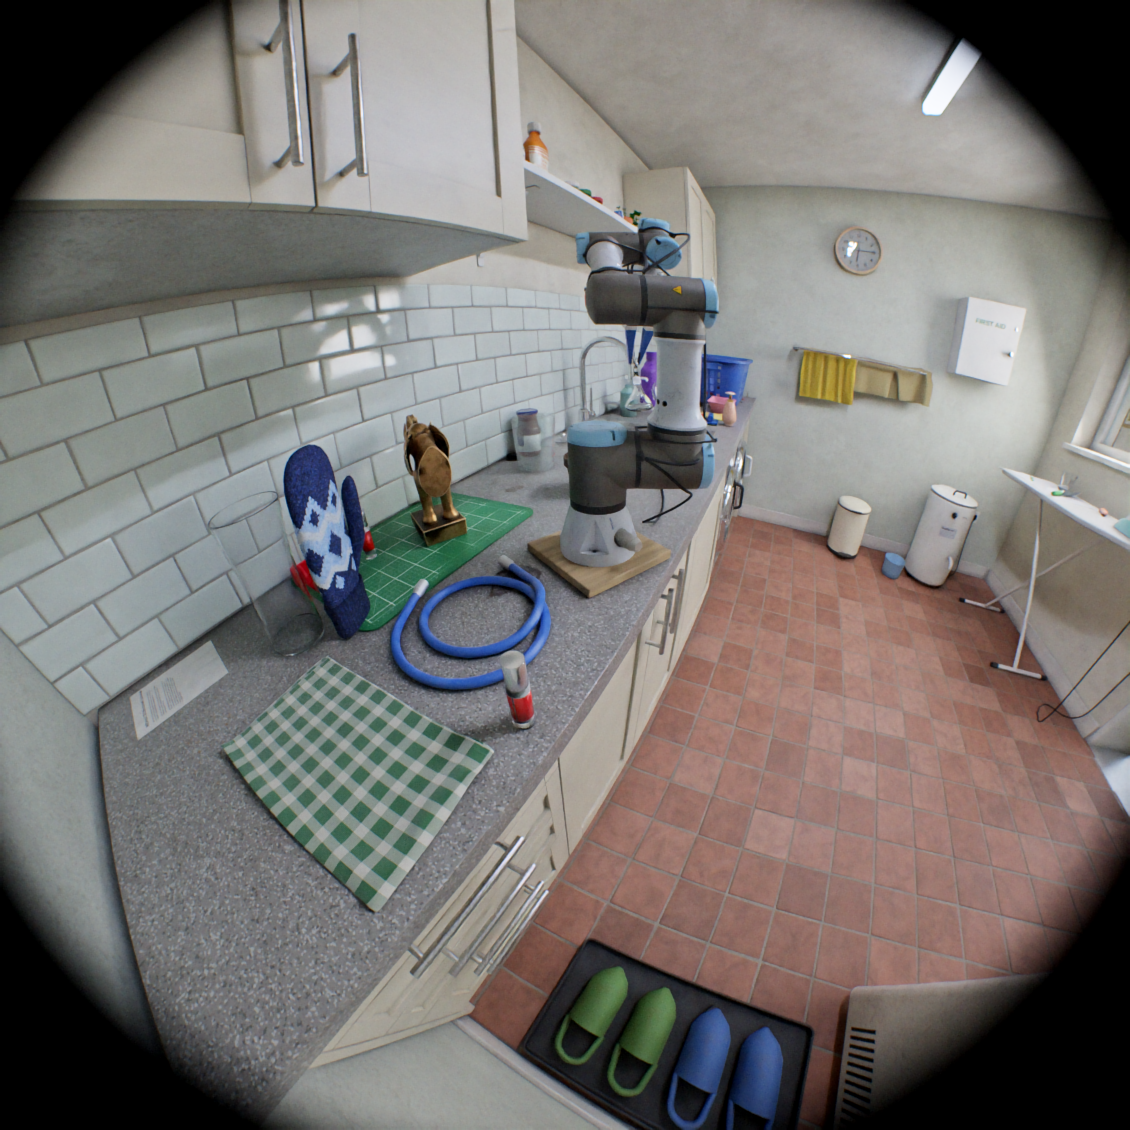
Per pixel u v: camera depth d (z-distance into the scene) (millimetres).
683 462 535
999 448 1445
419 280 723
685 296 413
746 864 827
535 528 770
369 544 681
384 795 302
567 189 703
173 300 333
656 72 732
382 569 662
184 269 268
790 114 829
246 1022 114
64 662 285
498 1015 527
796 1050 378
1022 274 966
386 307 672
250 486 540
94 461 299
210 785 279
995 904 473
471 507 868
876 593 1842
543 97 764
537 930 729
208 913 171
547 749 361
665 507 826
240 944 159
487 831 284
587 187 1130
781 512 2584
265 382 511
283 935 174
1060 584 1066
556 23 537
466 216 420
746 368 1936
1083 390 933
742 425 1530
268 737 343
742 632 1726
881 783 927
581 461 554
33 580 246
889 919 563
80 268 163
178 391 384
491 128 386
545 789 503
